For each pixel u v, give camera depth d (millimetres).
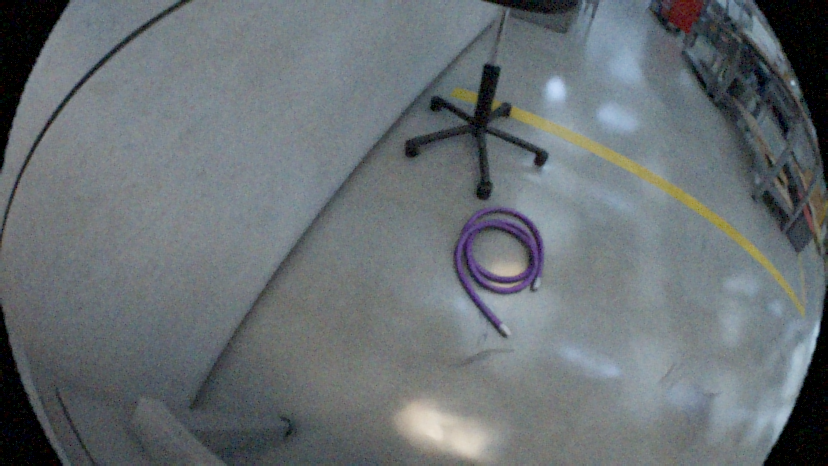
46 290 185
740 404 516
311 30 505
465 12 1180
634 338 692
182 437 143
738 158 1210
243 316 697
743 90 1355
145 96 277
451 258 810
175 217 414
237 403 598
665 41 2242
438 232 849
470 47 1433
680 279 781
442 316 731
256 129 512
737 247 853
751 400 505
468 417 611
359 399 627
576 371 657
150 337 419
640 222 891
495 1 497
